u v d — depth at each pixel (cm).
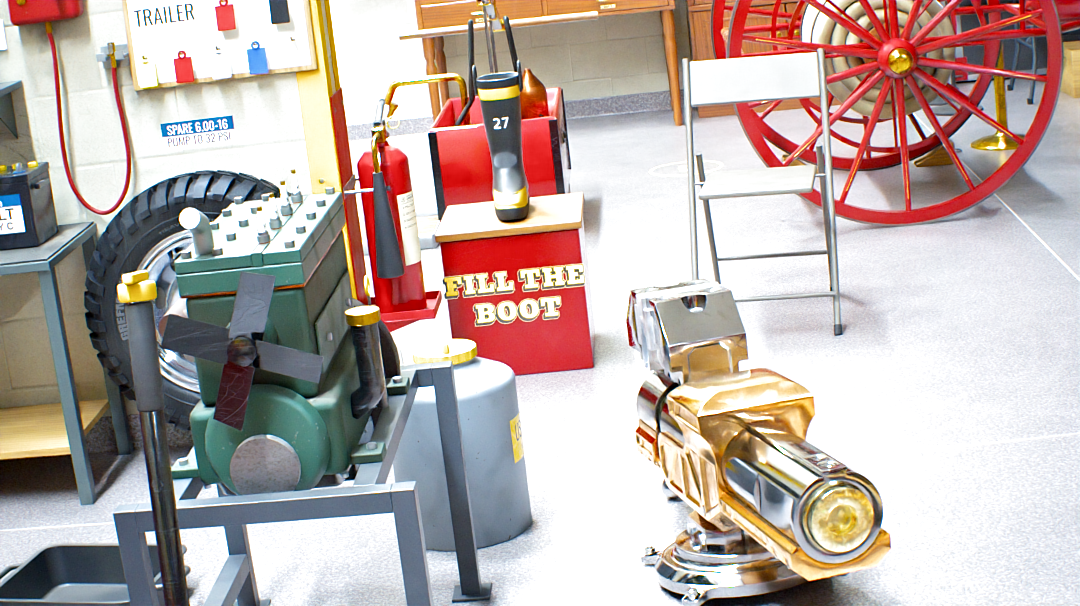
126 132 491.8
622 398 513.5
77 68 491.6
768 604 368.3
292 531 440.0
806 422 361.2
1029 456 430.1
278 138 493.8
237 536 388.7
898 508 409.5
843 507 321.2
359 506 308.7
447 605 386.9
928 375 500.6
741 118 669.8
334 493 309.5
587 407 509.2
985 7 753.5
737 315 389.1
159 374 219.9
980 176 748.0
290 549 428.5
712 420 357.2
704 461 368.3
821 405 487.0
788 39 683.8
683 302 393.0
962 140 829.1
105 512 466.8
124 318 483.4
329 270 340.9
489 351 544.9
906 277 604.8
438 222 748.1
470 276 539.6
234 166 496.2
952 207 673.9
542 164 704.2
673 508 427.1
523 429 496.8
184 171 497.2
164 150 495.7
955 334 535.1
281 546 431.0
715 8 770.4
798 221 703.9
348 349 348.0
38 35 489.9
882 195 732.8
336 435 318.8
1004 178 670.2
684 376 385.4
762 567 368.1
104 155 497.1
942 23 682.6
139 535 312.4
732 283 623.4
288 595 401.2
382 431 339.8
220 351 308.0
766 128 781.7
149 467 219.8
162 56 487.9
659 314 388.0
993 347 518.1
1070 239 628.9
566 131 780.5
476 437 410.6
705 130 928.1
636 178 824.0
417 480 414.9
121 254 478.3
